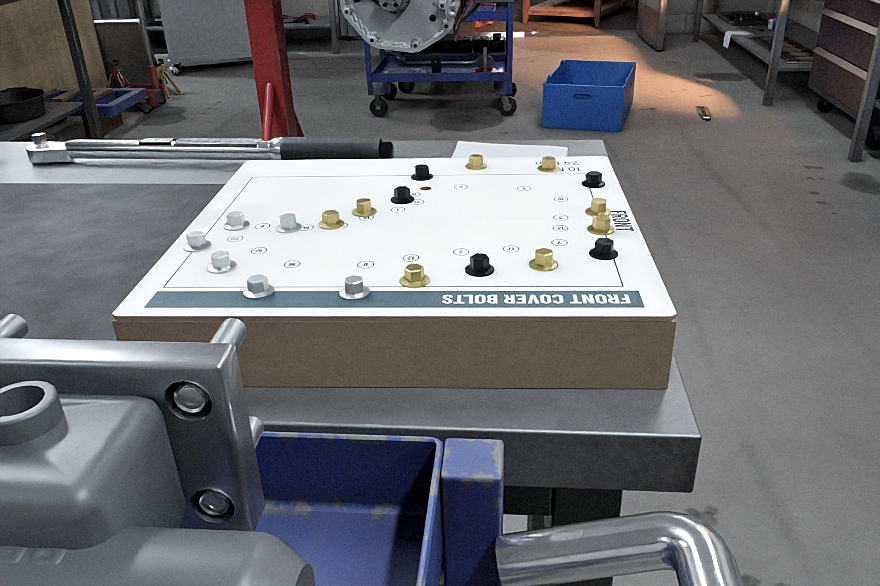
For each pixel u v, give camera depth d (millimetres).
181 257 468
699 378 1878
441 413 396
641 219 2773
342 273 442
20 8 3980
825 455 1615
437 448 311
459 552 314
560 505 443
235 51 5302
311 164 621
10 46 3905
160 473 239
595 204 505
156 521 236
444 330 398
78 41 3430
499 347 402
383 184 574
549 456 388
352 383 418
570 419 389
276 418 397
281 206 539
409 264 429
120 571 200
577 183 563
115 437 221
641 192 3014
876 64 3072
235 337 271
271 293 421
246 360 414
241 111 4325
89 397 238
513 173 587
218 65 5517
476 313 396
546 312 395
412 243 476
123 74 4862
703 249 2533
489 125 3924
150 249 582
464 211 521
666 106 4154
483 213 517
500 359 405
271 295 420
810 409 1756
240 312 404
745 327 2085
